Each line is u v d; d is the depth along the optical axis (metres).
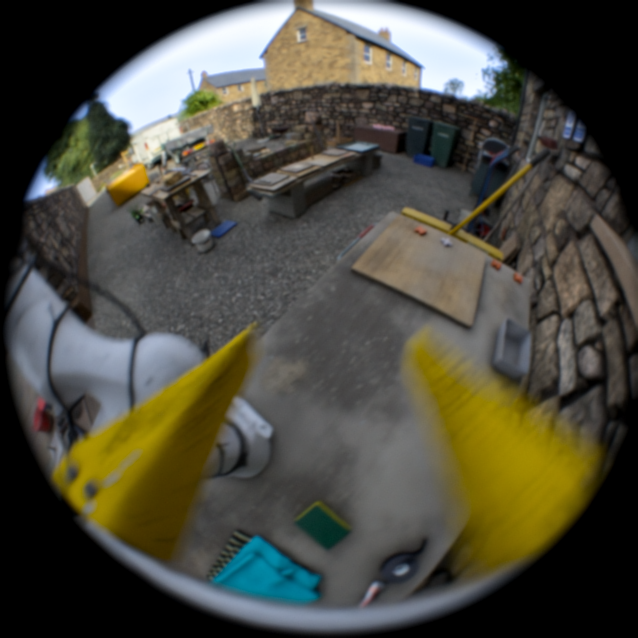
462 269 0.724
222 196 2.958
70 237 2.210
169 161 6.856
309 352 0.595
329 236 2.147
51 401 0.098
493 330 0.595
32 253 0.887
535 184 1.053
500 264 0.746
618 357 0.172
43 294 0.110
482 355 0.552
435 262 0.745
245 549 0.294
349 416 0.496
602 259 0.287
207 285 1.883
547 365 0.476
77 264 2.133
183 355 0.199
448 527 0.310
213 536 0.317
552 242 0.674
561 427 0.284
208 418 0.056
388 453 0.439
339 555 0.302
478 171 2.406
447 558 0.308
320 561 0.294
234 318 1.656
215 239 2.301
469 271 0.717
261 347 0.610
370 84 3.204
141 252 2.405
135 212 3.049
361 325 0.634
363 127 3.835
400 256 0.766
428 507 0.351
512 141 2.066
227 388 0.071
